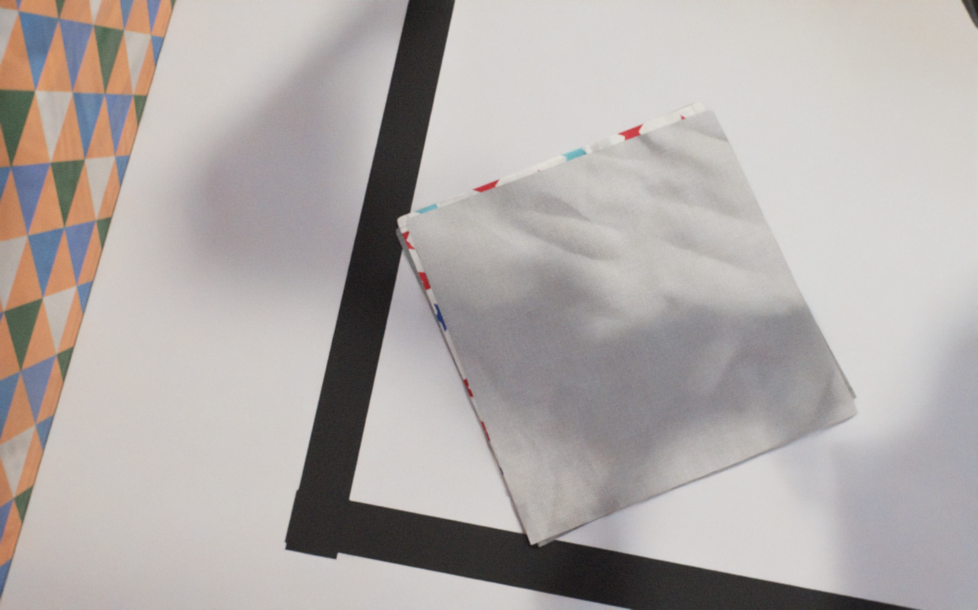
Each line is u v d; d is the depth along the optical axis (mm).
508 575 844
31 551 843
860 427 880
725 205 925
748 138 945
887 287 911
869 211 929
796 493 865
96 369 881
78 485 857
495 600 839
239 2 971
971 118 954
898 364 894
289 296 900
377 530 851
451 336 890
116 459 862
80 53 807
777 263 912
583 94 953
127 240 910
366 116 944
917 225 927
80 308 886
